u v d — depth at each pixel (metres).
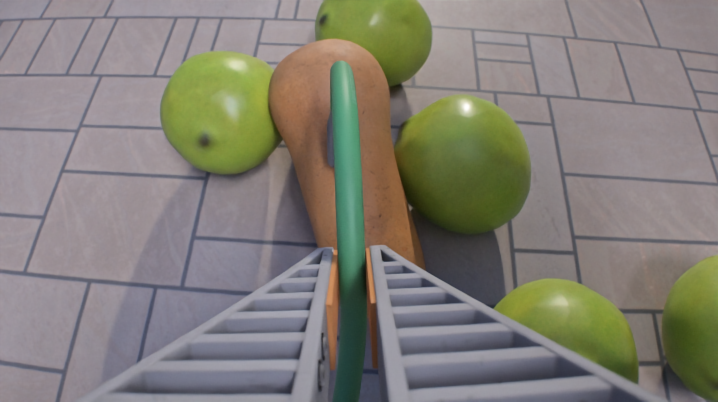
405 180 0.232
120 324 0.237
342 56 0.211
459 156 0.215
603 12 0.358
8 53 0.329
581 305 0.175
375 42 0.260
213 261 0.254
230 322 0.080
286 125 0.220
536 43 0.338
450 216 0.228
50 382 0.221
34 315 0.237
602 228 0.267
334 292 0.097
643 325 0.240
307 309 0.089
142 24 0.342
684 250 0.261
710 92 0.321
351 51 0.215
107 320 0.237
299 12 0.349
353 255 0.112
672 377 0.227
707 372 0.188
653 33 0.349
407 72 0.282
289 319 0.080
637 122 0.305
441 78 0.319
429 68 0.323
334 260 0.113
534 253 0.259
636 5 0.364
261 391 0.064
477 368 0.063
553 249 0.261
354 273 0.113
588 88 0.318
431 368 0.063
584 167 0.287
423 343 0.072
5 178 0.277
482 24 0.346
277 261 0.255
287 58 0.219
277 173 0.281
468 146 0.215
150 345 0.232
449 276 0.253
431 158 0.219
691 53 0.340
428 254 0.258
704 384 0.192
